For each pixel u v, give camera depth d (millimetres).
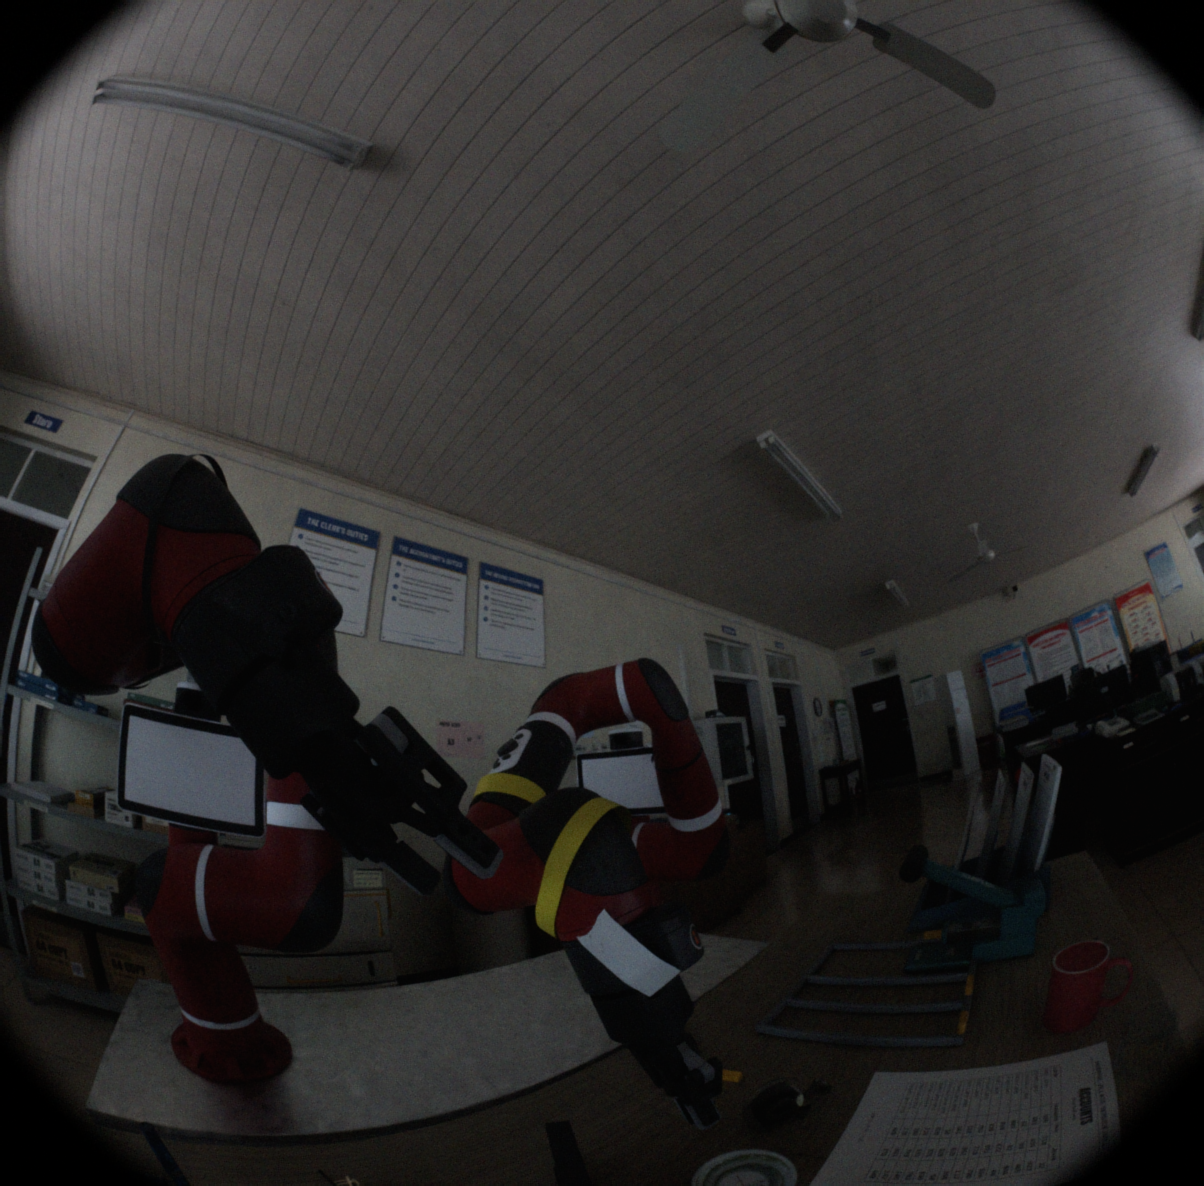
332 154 671
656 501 2794
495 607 2697
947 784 4764
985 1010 222
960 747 4857
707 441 2278
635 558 3522
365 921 992
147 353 1046
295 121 524
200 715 424
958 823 2866
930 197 867
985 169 654
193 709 452
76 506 971
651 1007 216
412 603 2295
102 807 662
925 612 6025
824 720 5962
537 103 715
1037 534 3561
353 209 919
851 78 530
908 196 895
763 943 768
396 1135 155
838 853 3296
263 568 189
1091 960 131
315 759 195
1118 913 199
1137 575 3339
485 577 2722
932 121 572
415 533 2466
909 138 672
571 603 3195
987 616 5484
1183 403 1169
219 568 175
